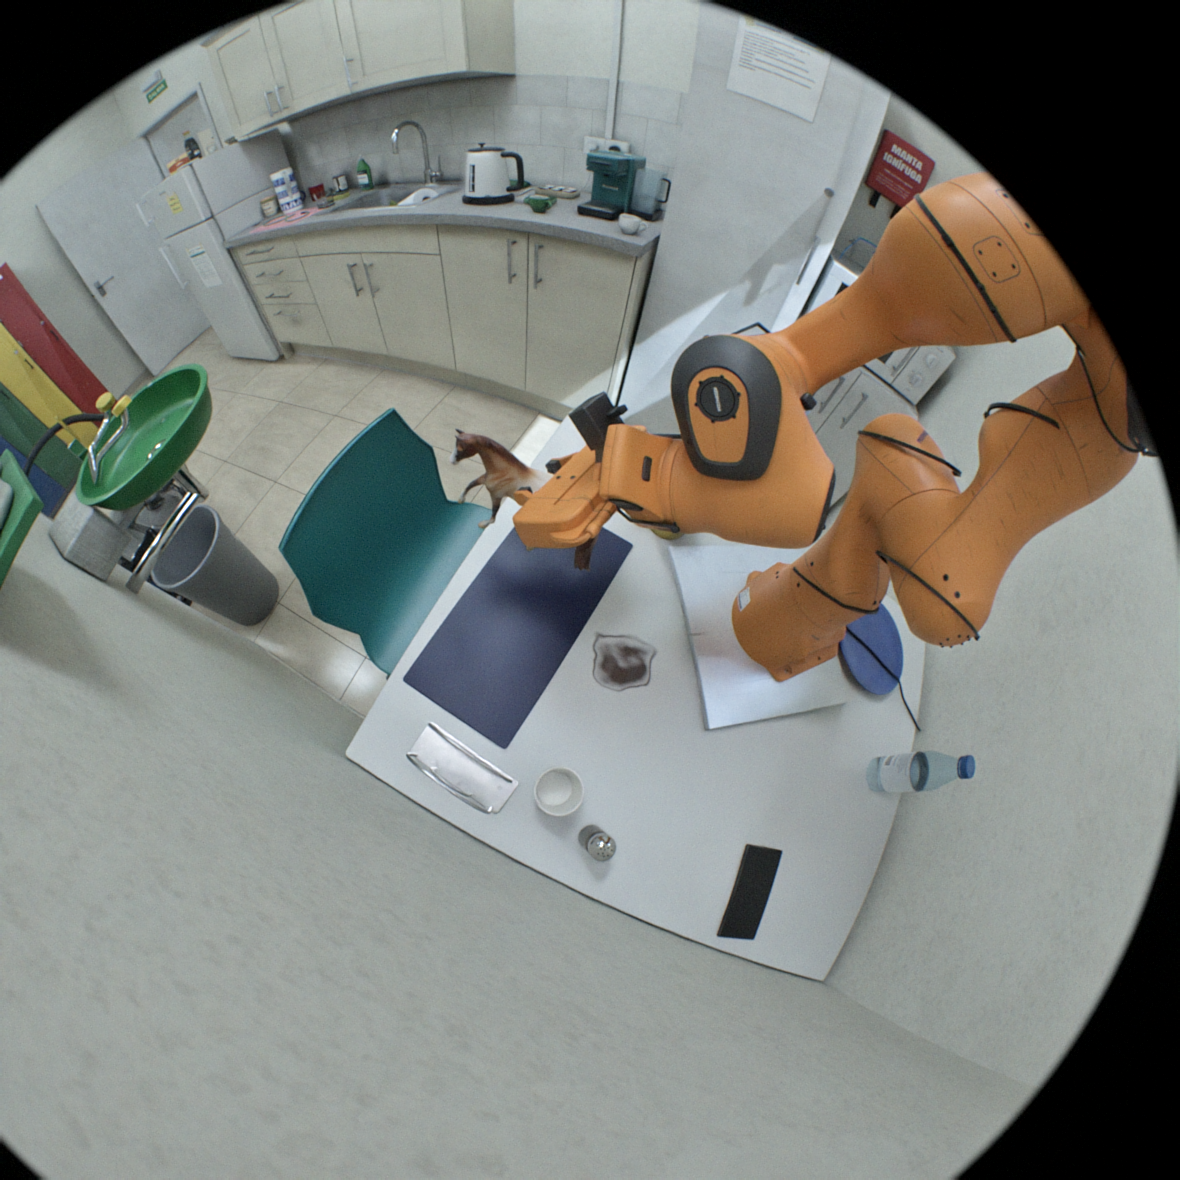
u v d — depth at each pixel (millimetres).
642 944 376
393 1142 57
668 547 620
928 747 482
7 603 157
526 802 531
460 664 579
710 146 332
